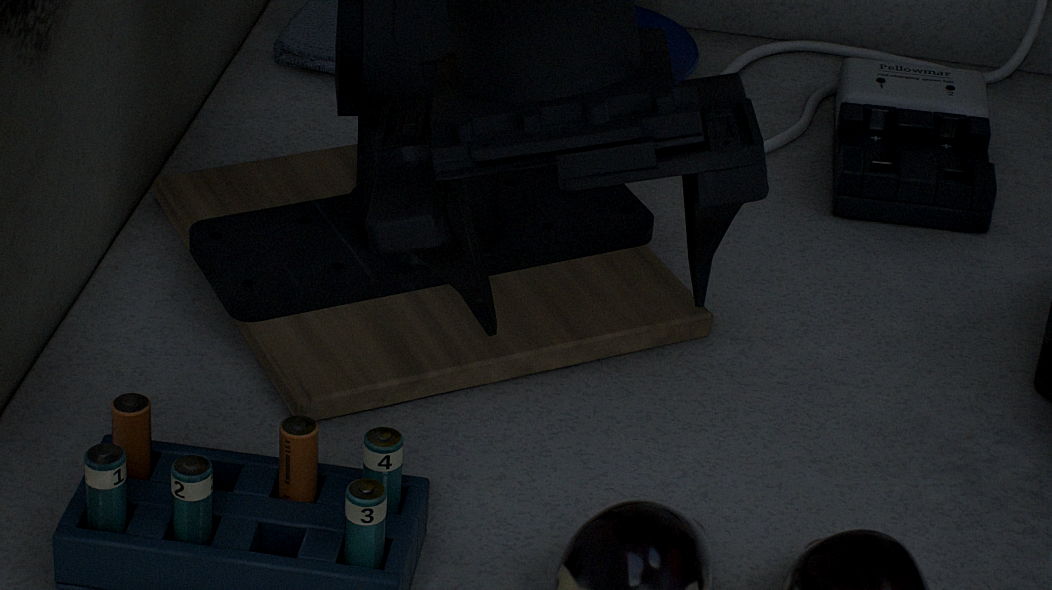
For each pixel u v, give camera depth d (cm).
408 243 66.2
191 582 78.8
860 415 92.2
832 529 85.8
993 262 103.1
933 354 96.4
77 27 91.5
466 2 66.6
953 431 91.7
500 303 95.3
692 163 65.0
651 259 99.1
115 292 96.5
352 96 92.1
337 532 79.7
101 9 94.1
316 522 80.1
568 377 93.2
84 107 93.8
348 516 77.6
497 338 93.0
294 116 110.8
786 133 111.3
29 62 86.5
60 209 92.7
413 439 88.9
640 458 88.8
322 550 78.8
